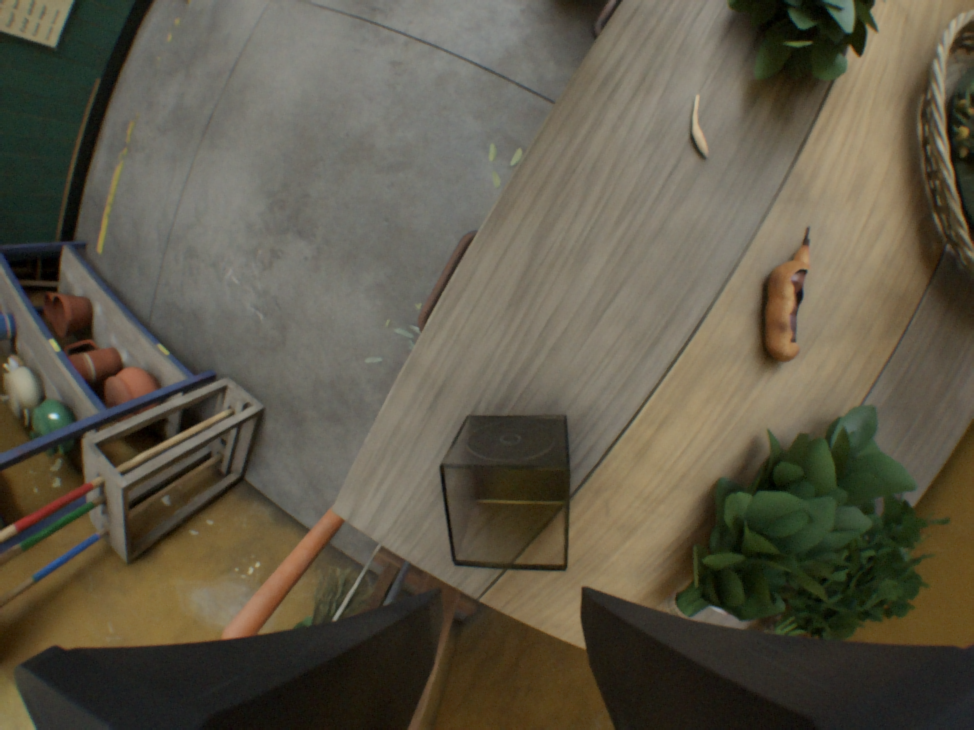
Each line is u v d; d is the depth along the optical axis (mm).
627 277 255
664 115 228
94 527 780
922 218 202
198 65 1059
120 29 963
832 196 217
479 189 1024
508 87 953
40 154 938
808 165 216
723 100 218
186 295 1253
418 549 329
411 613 64
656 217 244
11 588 466
